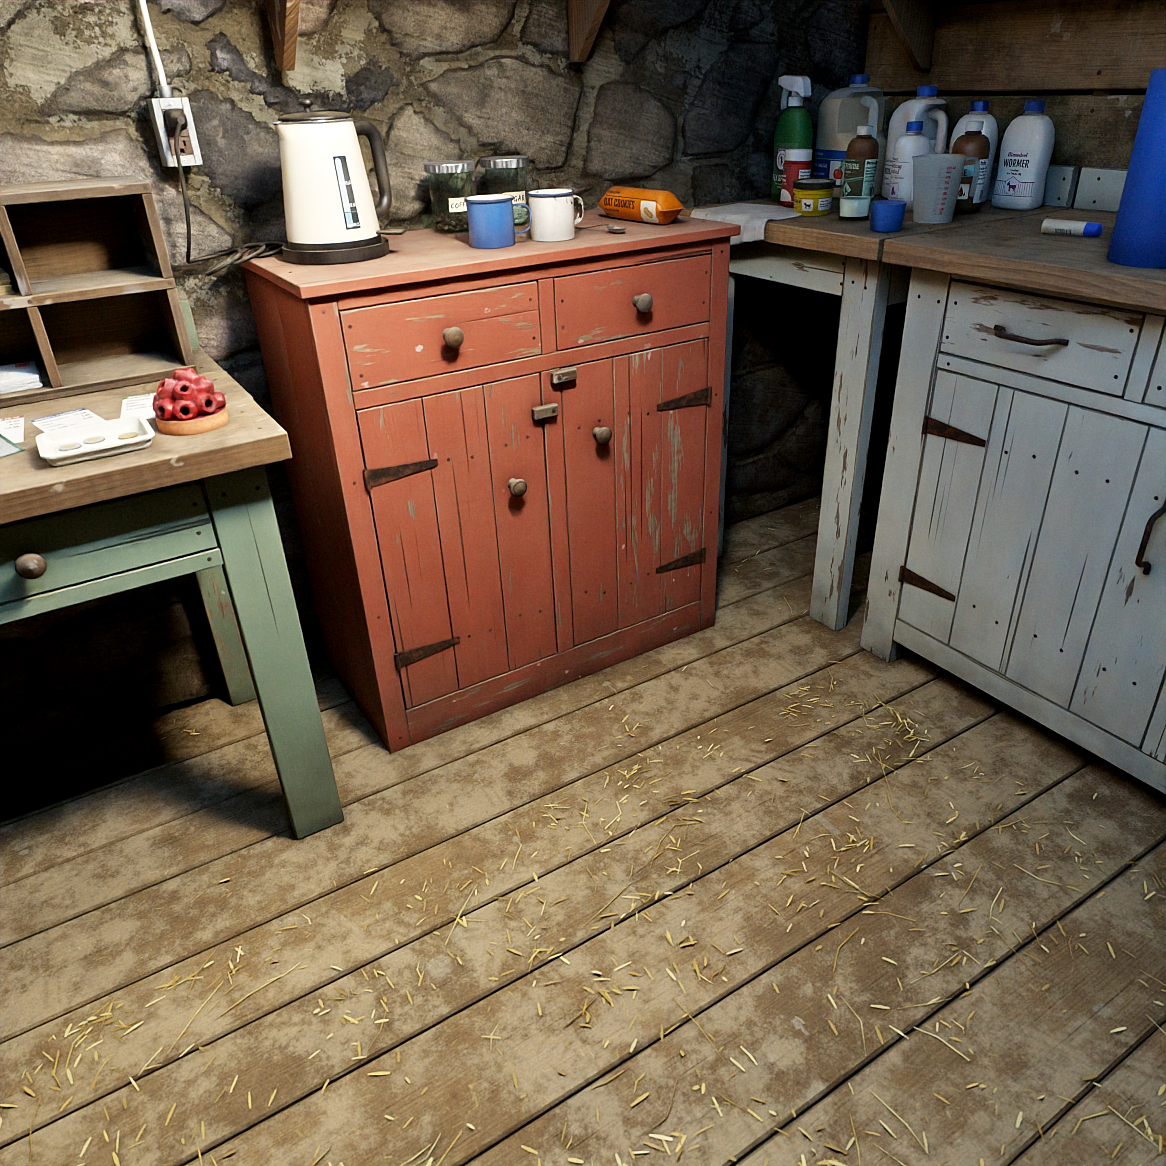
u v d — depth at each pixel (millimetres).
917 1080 1200
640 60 1977
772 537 2605
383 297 1436
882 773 1724
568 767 1767
